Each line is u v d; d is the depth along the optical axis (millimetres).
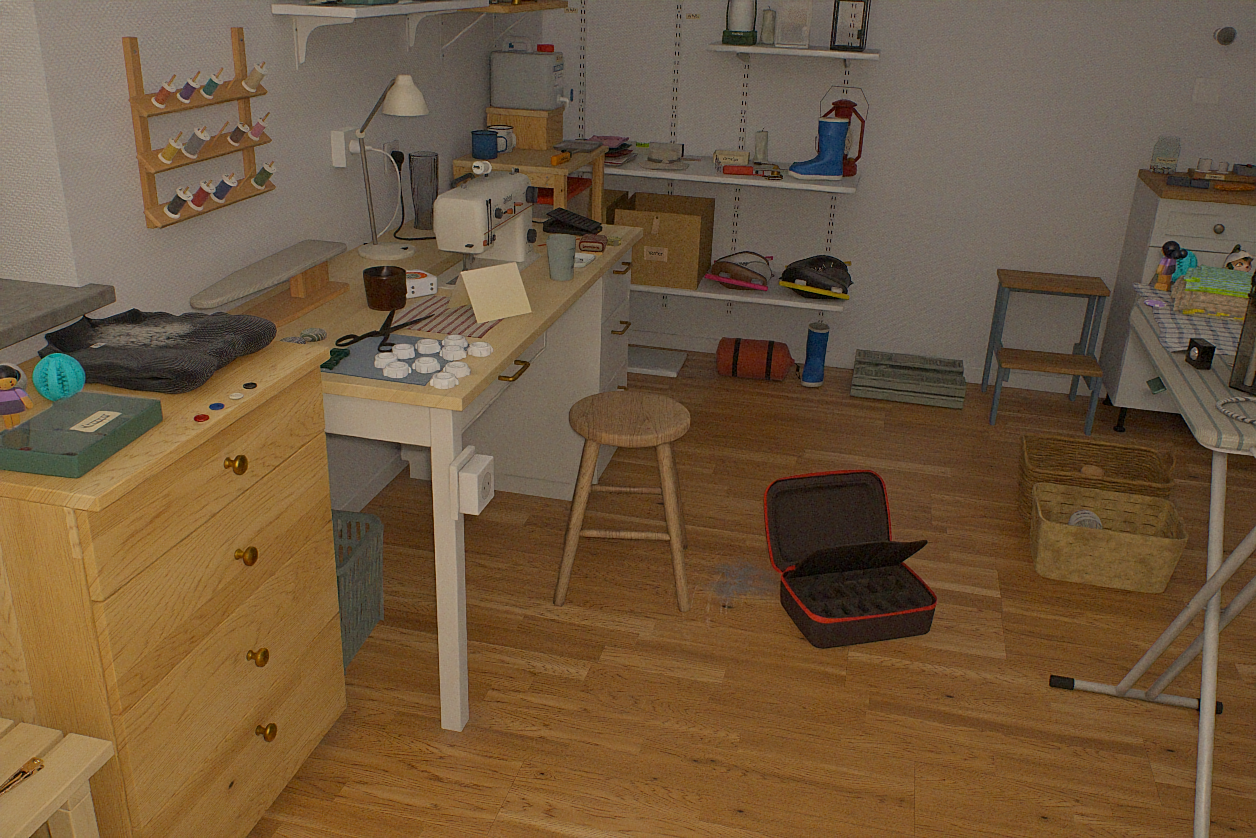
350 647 2419
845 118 3729
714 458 3498
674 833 1992
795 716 2315
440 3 2733
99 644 1452
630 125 4181
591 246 2857
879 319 4229
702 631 2595
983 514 3206
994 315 4021
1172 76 3687
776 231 4198
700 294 3943
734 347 4122
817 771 2159
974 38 3788
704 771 2148
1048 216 3945
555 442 3118
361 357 2088
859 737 2259
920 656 2533
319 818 1994
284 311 2289
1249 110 3669
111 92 1921
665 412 2661
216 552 1667
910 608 2571
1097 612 2735
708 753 2197
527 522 3060
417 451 3239
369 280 2335
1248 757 2242
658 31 4029
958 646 2576
